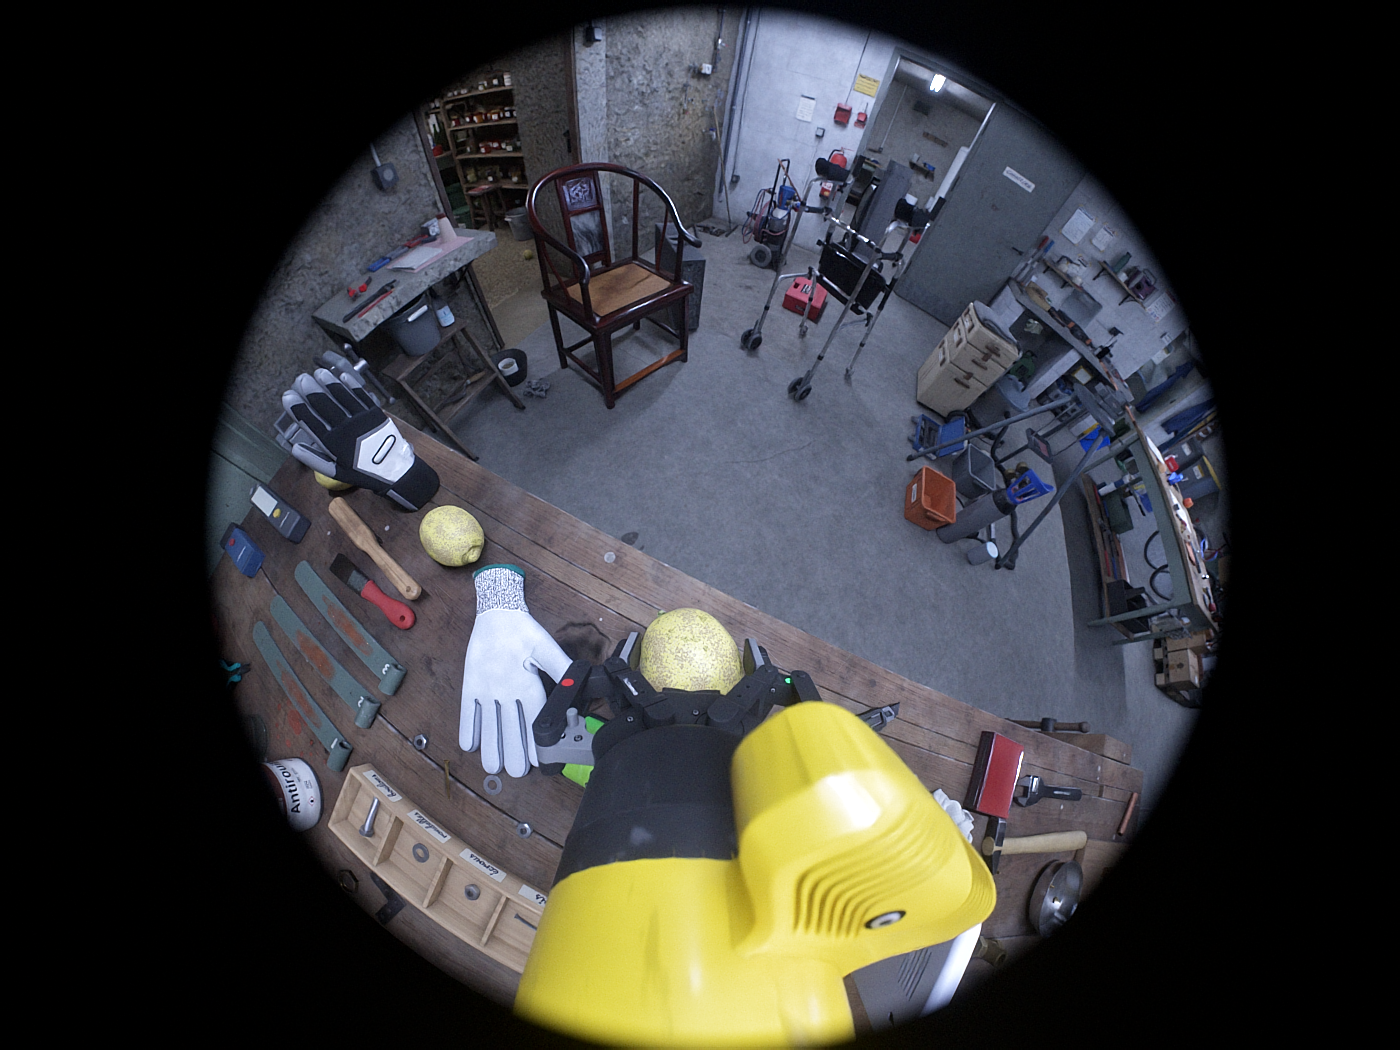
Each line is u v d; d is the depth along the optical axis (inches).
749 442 65.16
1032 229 66.07
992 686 52.16
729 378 72.15
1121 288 61.93
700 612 8.87
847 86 58.51
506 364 60.73
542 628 13.72
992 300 95.59
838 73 55.67
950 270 94.01
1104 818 13.27
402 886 7.39
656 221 88.92
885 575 57.98
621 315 47.89
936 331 106.46
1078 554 72.82
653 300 50.92
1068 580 67.63
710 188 103.63
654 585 16.17
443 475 16.47
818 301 87.06
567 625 14.64
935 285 101.63
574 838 2.46
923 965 4.85
